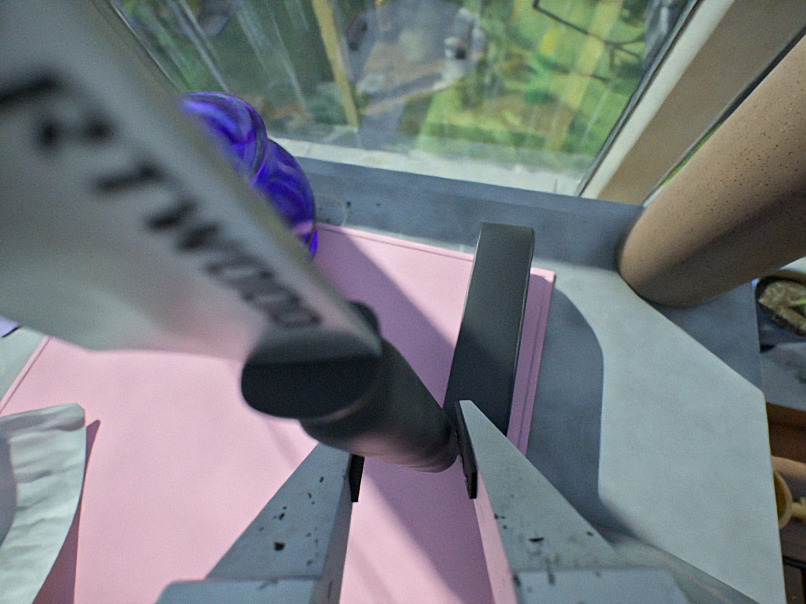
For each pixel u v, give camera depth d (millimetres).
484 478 86
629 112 541
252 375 51
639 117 530
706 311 245
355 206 309
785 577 398
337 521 77
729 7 377
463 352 189
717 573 191
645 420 223
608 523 204
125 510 229
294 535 72
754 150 147
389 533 210
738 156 154
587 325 249
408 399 66
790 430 859
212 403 251
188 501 227
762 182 148
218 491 228
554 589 57
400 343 255
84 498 234
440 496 215
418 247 284
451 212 297
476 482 94
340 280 279
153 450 242
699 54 424
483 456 94
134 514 228
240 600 57
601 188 667
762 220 157
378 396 56
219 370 260
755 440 213
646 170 600
